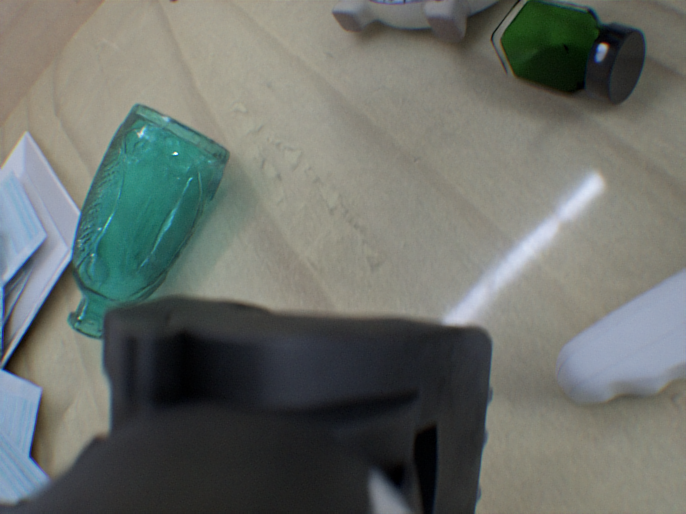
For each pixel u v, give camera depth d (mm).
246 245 367
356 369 99
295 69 419
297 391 95
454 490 130
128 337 87
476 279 272
